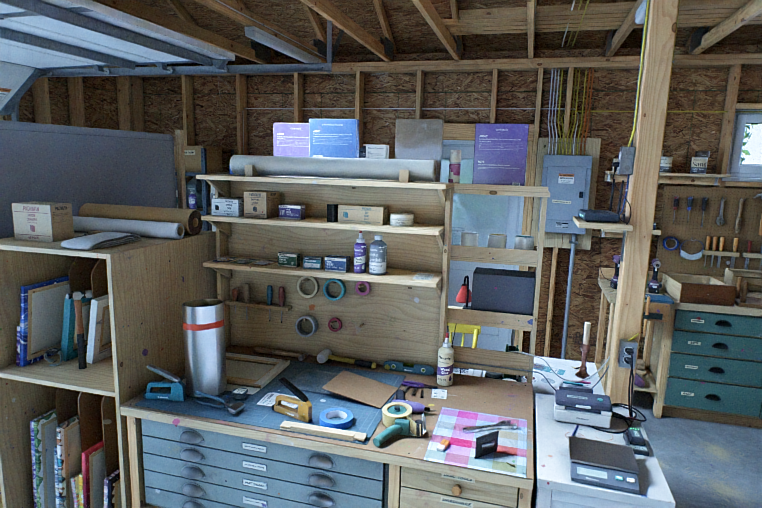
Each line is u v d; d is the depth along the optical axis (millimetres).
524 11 3375
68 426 2279
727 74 4121
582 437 1842
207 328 2012
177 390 2013
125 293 2008
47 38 2939
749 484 3128
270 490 1903
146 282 2116
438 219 2266
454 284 4988
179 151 3358
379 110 4904
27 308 2198
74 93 4843
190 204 4934
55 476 2286
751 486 3108
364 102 4930
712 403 3790
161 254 2191
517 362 2358
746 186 4086
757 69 4063
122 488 2085
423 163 2108
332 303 2464
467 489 1687
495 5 4164
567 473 1624
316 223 2189
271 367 2369
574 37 4375
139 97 5500
